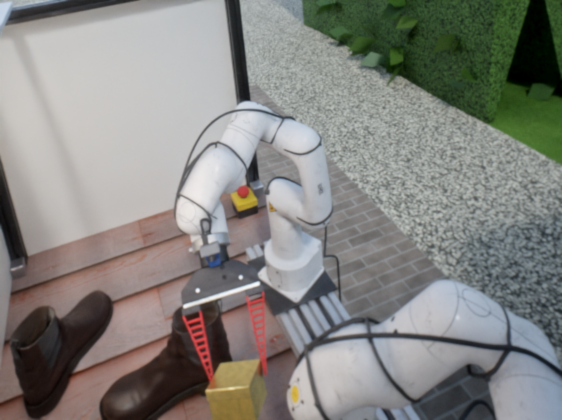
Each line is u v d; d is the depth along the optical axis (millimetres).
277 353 1074
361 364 560
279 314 1125
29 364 965
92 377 1069
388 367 563
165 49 1458
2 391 1061
